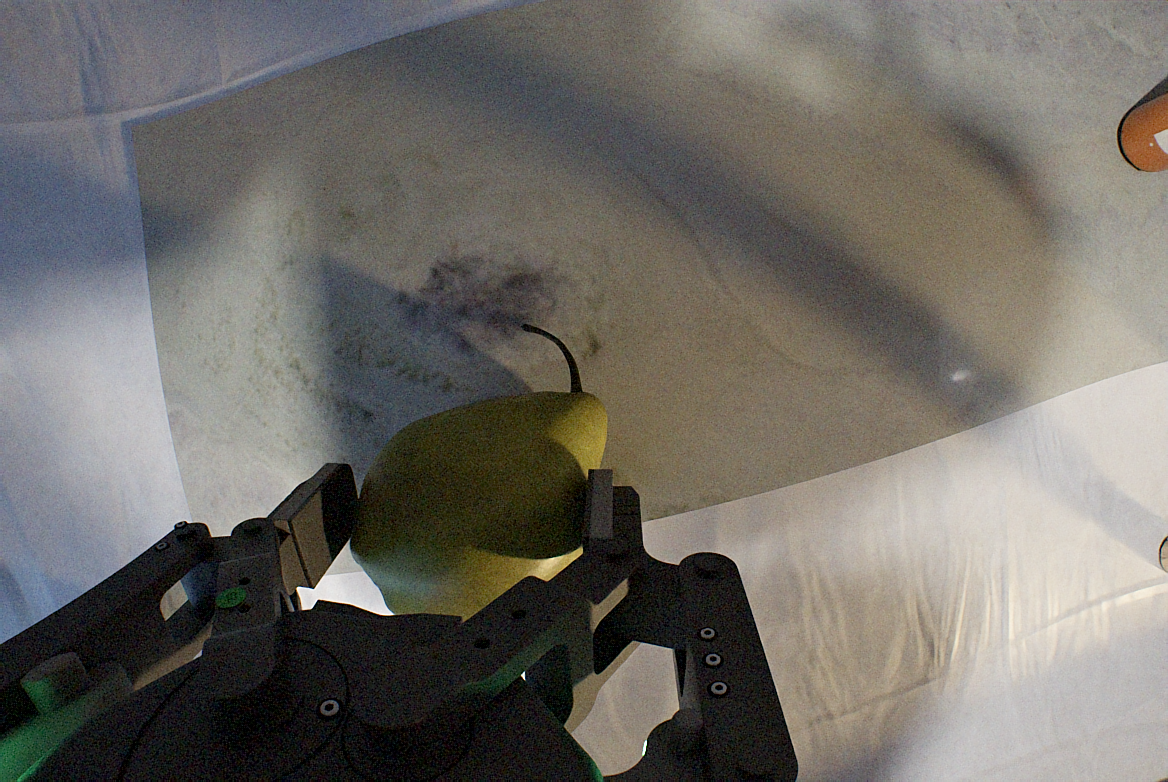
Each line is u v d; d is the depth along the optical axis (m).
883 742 0.204
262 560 0.092
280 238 0.187
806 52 0.196
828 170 0.197
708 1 0.194
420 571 0.131
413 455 0.142
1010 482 0.204
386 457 0.145
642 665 0.197
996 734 0.207
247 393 0.187
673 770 0.066
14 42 0.180
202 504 0.186
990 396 0.202
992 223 0.201
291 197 0.187
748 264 0.196
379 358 0.190
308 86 0.186
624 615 0.108
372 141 0.188
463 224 0.190
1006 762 0.208
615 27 0.192
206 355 0.185
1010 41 0.201
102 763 0.056
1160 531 0.210
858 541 0.201
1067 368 0.204
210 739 0.059
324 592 0.191
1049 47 0.202
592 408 0.168
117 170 0.183
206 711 0.063
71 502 0.184
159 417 0.186
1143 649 0.211
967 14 0.200
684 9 0.193
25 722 0.068
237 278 0.186
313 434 0.188
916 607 0.203
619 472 0.194
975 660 0.205
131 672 0.082
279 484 0.188
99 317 0.183
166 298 0.184
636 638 0.109
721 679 0.076
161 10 0.183
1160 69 0.205
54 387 0.183
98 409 0.184
